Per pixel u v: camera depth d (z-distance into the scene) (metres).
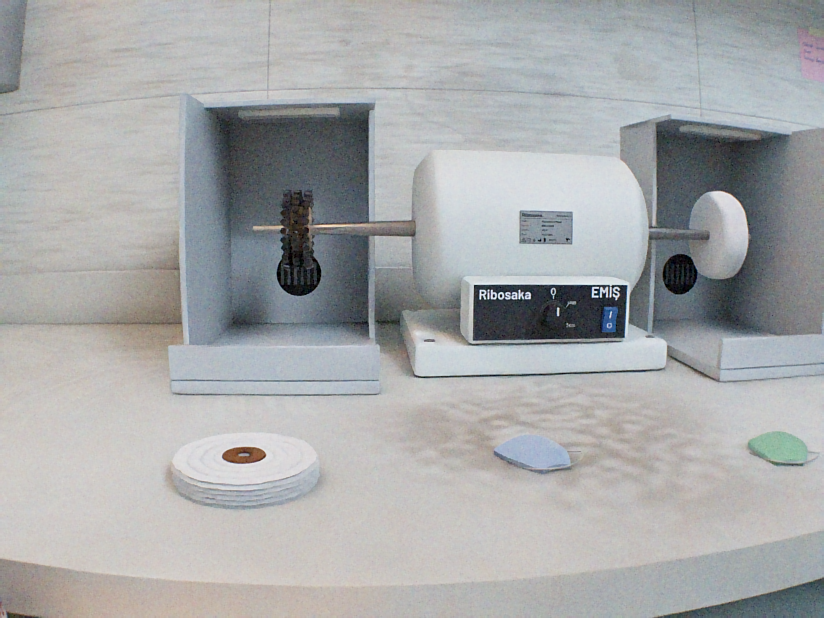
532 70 0.845
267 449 0.375
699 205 0.696
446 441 0.430
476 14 0.829
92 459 0.378
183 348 0.522
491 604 0.262
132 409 0.483
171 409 0.488
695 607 0.270
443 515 0.323
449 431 0.449
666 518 0.305
